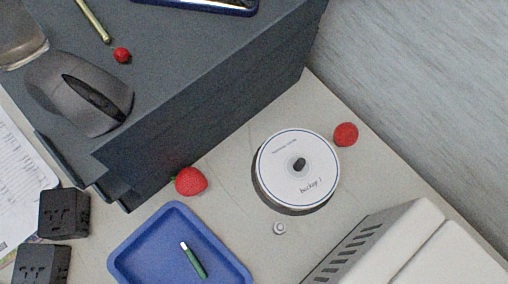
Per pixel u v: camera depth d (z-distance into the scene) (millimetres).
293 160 509
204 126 442
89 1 412
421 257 341
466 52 380
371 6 439
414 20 404
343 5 475
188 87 334
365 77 535
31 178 505
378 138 570
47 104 352
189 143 452
